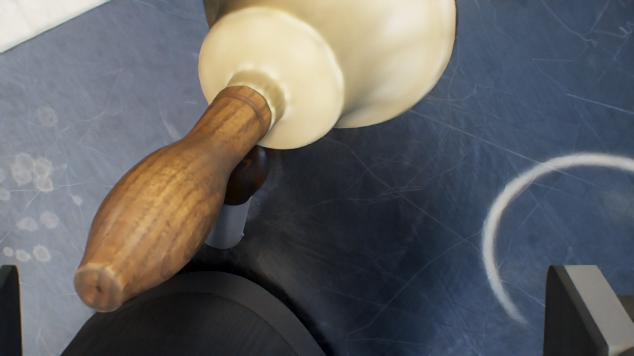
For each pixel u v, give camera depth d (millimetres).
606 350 197
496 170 486
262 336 522
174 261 361
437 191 497
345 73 429
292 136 437
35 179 552
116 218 356
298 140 439
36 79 530
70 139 538
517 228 494
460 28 466
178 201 363
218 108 406
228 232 516
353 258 522
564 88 464
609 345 197
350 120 482
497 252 501
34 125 540
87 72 521
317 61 423
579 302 213
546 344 234
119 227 354
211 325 515
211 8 479
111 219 356
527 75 466
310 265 530
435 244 508
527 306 508
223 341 510
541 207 487
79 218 554
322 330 542
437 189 497
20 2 347
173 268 362
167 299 532
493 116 477
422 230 507
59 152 542
